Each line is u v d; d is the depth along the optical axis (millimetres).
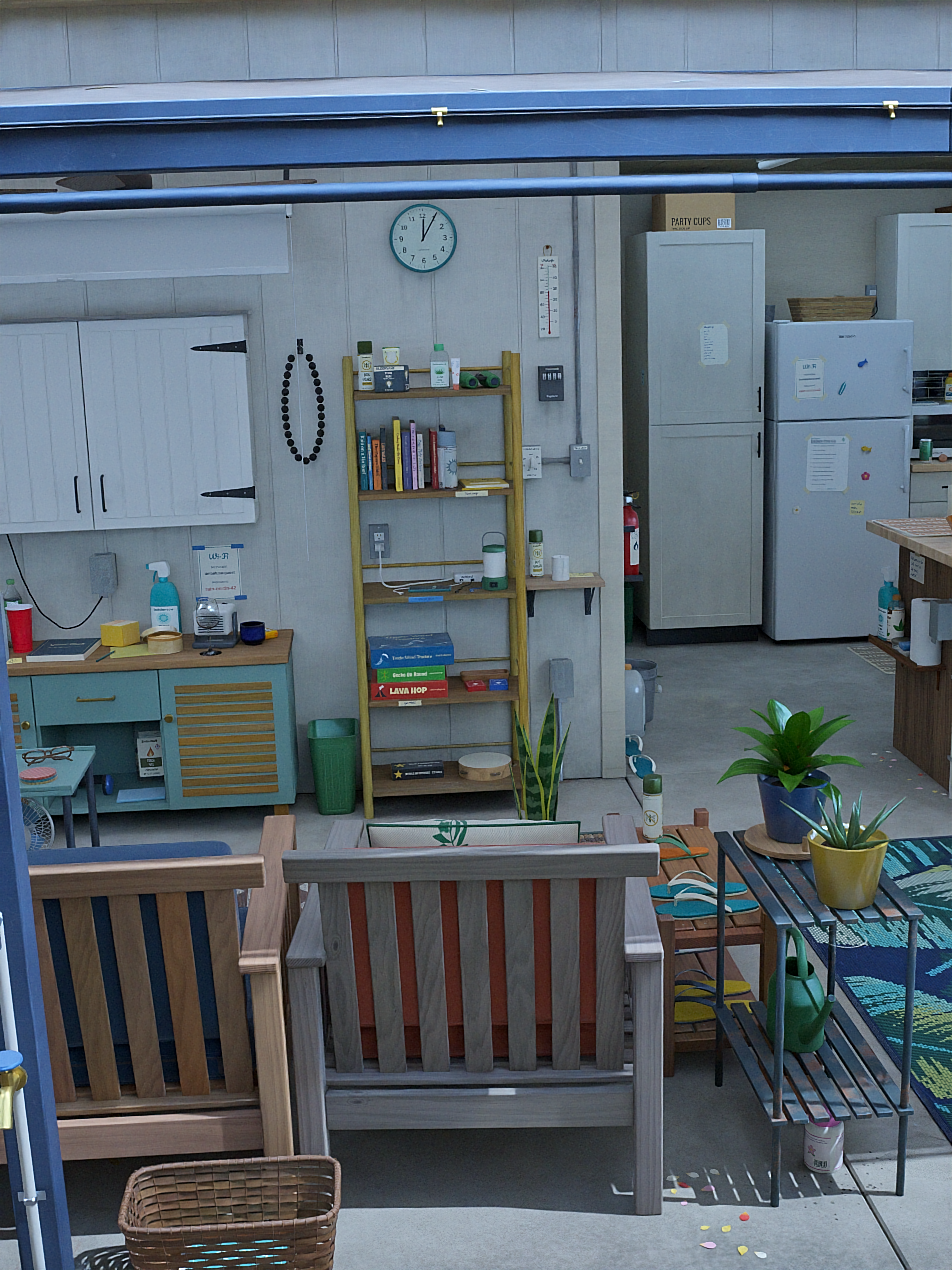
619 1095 2874
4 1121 2441
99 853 2749
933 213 7594
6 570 5304
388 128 2275
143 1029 2804
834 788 3074
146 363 4997
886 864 4672
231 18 4958
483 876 2731
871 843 2761
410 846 2909
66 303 5120
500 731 5579
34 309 5115
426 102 2271
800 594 7589
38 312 5119
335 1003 2878
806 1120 2874
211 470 5093
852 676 7026
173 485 5094
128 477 5076
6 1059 2472
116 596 5356
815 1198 2944
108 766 5475
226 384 5033
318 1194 2812
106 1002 2783
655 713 6505
